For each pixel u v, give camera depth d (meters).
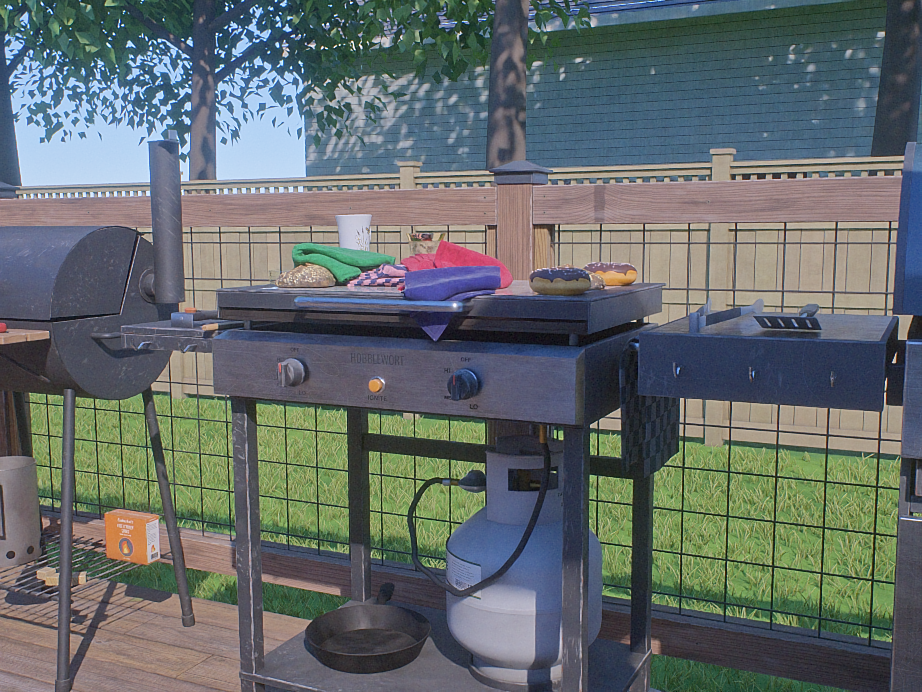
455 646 2.090
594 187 2.226
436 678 1.942
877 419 6.308
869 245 6.211
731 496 5.438
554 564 1.818
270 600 3.910
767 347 1.460
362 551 2.327
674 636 2.268
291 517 5.117
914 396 1.360
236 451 1.920
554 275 1.614
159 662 2.456
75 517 3.105
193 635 2.616
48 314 2.188
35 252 2.269
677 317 6.791
